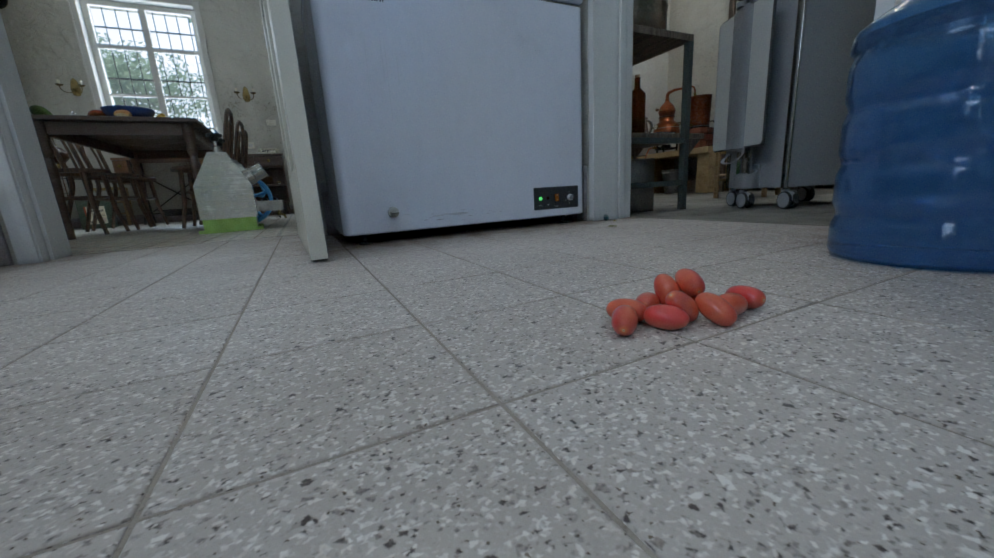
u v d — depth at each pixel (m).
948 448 0.210
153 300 0.671
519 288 0.602
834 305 0.442
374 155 1.221
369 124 1.200
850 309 0.428
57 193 2.478
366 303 0.570
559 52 1.444
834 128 1.601
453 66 1.282
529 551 0.165
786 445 0.220
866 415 0.242
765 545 0.161
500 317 0.470
